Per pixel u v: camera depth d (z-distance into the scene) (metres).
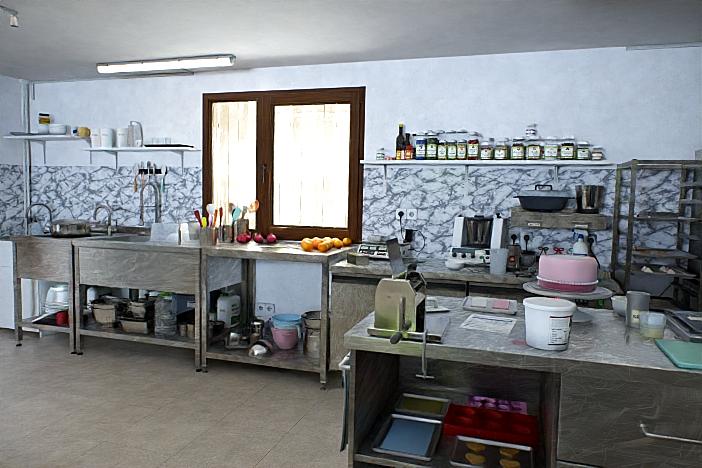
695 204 3.221
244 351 3.707
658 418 1.258
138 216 4.662
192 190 4.474
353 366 1.513
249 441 2.694
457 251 3.515
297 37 3.368
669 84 3.347
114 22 3.148
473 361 1.357
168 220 4.568
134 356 4.026
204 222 3.749
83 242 3.927
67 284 4.716
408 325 1.414
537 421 1.804
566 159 3.392
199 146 4.428
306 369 3.444
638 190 3.438
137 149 4.385
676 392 1.243
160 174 4.563
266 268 4.308
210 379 3.570
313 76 4.077
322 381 3.416
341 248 3.791
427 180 3.856
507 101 3.653
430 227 3.871
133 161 4.642
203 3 2.797
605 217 3.262
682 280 3.395
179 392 3.328
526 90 3.610
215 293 4.311
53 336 4.521
